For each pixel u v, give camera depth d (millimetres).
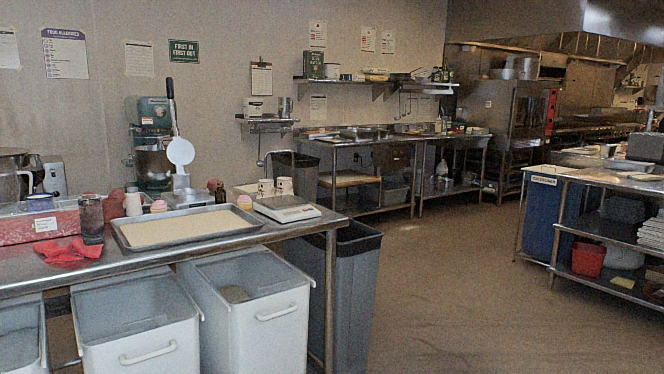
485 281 3191
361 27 4686
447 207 5233
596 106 8352
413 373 2128
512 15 4706
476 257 3655
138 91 3503
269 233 1438
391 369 2155
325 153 4738
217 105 3914
